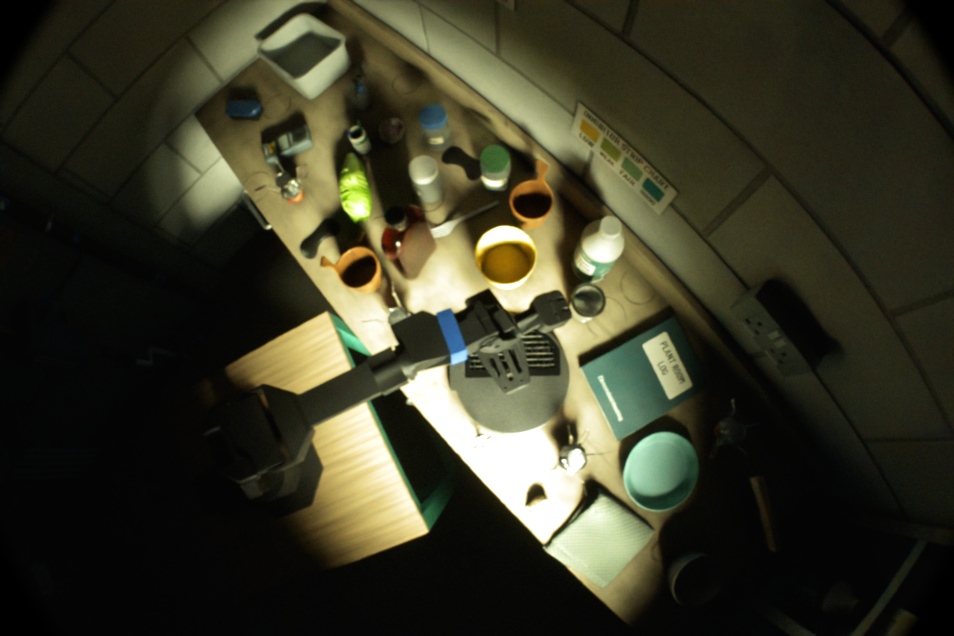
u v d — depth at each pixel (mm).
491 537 1641
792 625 595
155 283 1283
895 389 442
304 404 533
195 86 975
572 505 809
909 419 438
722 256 649
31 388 1095
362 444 879
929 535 446
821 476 733
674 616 747
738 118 426
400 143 967
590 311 875
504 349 677
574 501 810
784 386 719
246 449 499
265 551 843
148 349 1526
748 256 588
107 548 1672
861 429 564
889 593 443
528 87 745
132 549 1671
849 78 267
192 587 1631
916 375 391
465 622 1574
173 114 986
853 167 329
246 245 1686
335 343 920
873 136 283
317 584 1627
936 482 420
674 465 806
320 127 990
